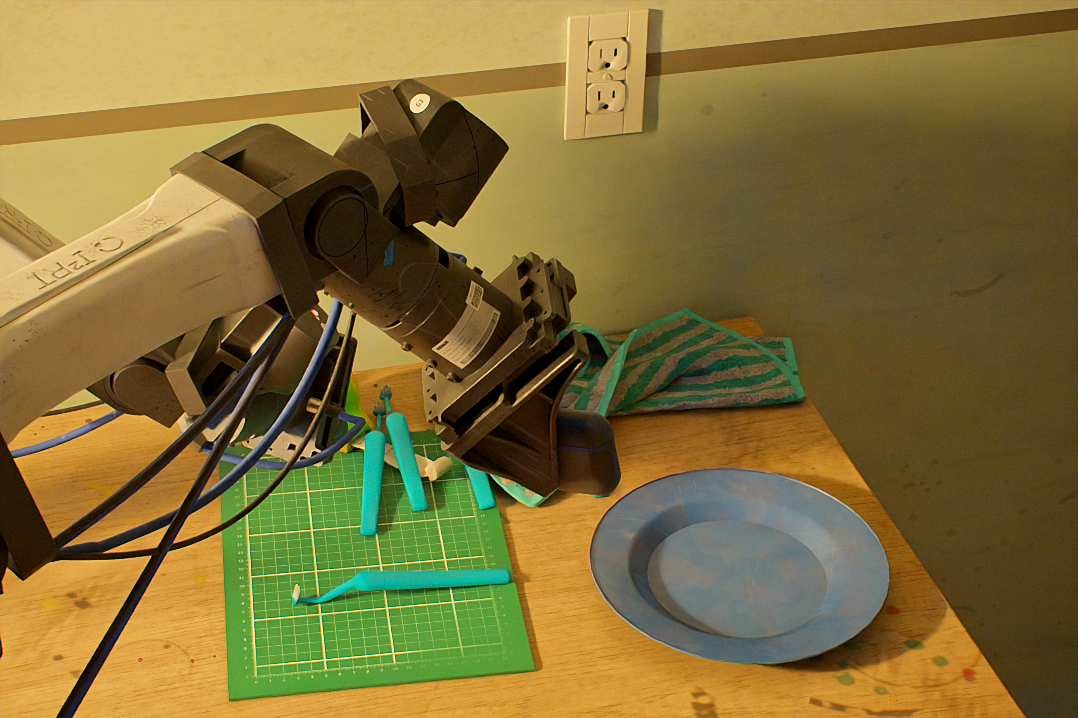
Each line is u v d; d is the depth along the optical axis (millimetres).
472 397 1070
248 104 1581
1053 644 2231
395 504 1567
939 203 1833
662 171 1727
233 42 1547
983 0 1721
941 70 1750
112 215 1602
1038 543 2131
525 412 1096
